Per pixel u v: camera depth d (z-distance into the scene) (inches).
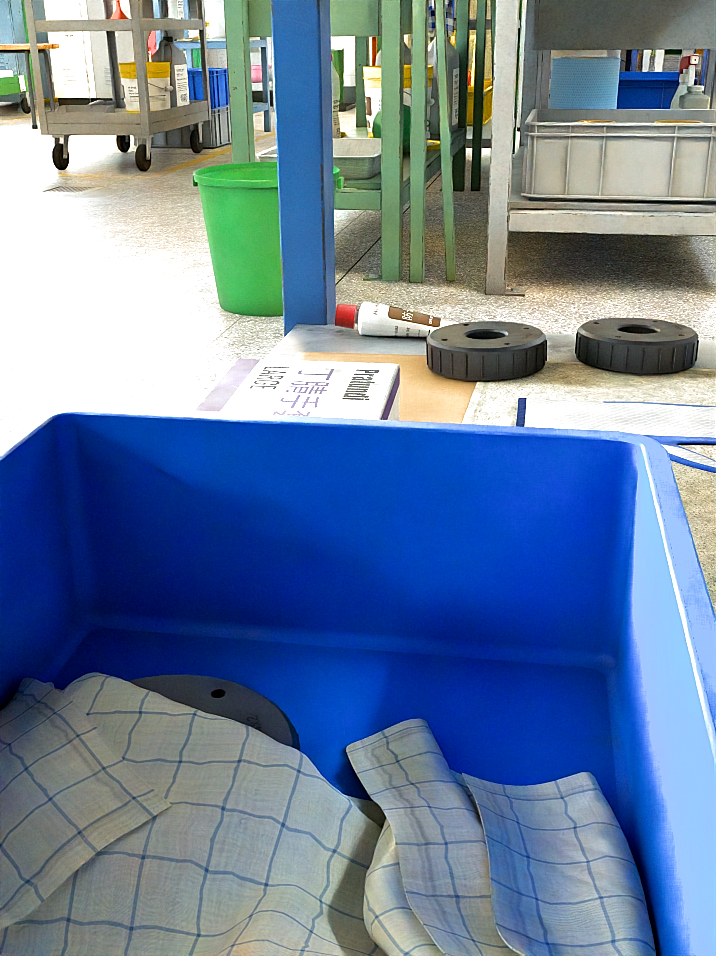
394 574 20.28
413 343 42.21
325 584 20.62
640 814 15.65
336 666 20.25
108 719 16.17
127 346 70.69
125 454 20.20
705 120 89.08
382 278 87.68
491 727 18.44
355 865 14.90
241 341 71.52
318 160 42.18
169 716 16.06
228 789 14.85
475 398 35.47
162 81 160.83
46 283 88.42
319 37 40.34
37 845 14.16
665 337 37.71
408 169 94.07
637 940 13.00
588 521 19.16
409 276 86.98
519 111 206.18
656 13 95.57
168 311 79.28
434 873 14.04
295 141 42.06
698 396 35.44
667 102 119.90
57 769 15.26
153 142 185.77
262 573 20.76
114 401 60.32
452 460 19.12
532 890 14.07
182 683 17.68
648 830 14.72
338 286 86.27
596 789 16.44
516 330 38.91
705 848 10.63
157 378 64.18
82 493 20.69
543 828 15.65
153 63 158.75
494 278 82.26
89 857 13.80
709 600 13.29
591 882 14.28
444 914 13.33
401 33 80.03
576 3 96.55
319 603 20.82
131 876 13.78
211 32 209.49
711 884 10.23
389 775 16.51
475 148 132.38
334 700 19.23
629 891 13.98
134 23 146.73
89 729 15.99
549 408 34.00
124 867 13.84
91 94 269.87
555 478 18.93
